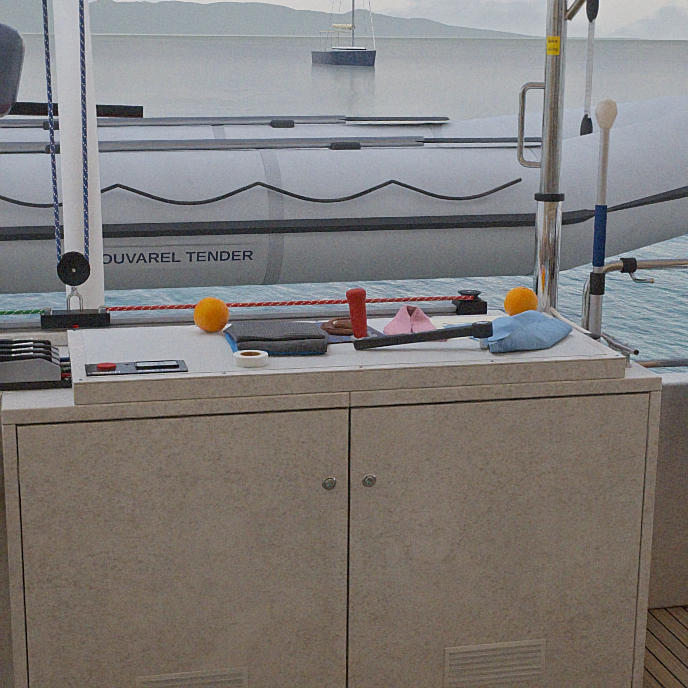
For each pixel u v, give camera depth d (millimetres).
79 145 3142
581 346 2785
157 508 2549
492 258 4118
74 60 3243
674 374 3487
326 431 2591
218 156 3962
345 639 2697
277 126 5133
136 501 2537
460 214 4023
